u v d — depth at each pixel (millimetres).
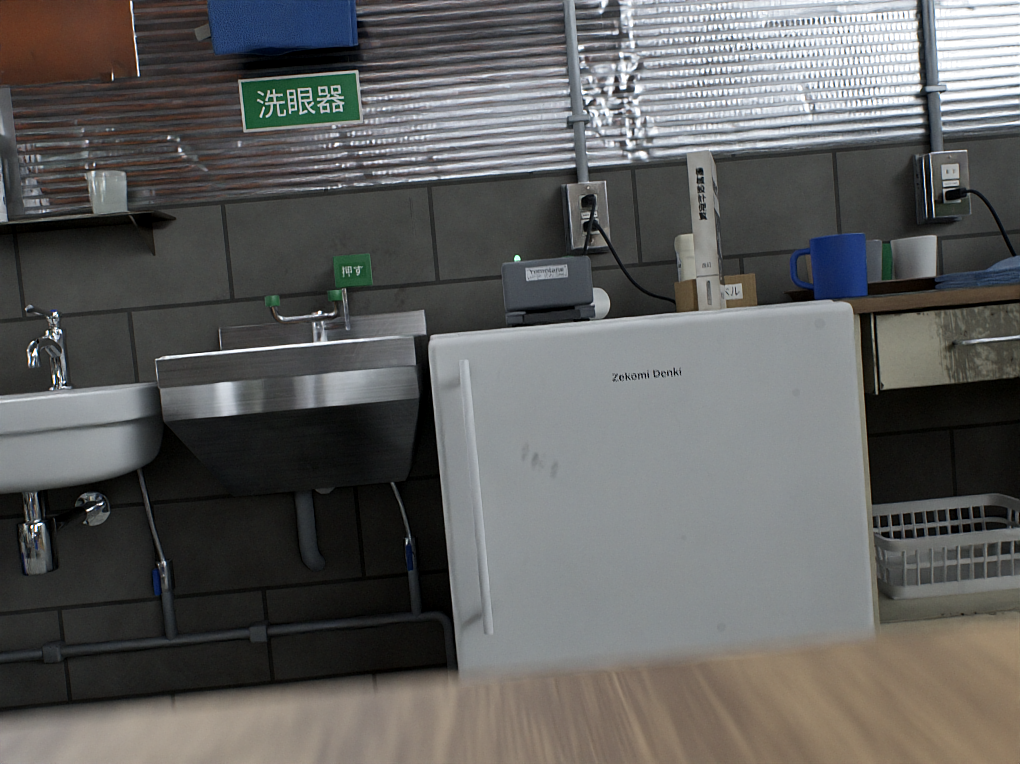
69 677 1800
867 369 1373
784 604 1183
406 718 126
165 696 1809
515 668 1176
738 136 1790
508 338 1154
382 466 1558
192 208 1761
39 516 1542
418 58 1760
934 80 1773
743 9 1777
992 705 114
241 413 1416
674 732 114
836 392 1171
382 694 135
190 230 1763
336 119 1760
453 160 1773
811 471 1175
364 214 1773
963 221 1814
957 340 1334
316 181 1766
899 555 1697
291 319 1618
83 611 1794
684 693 126
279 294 1775
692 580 1178
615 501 1169
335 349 1414
